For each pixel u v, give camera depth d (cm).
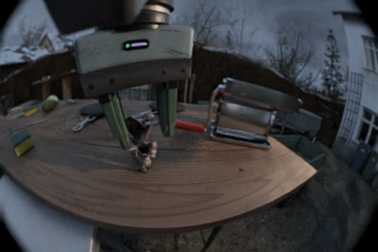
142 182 16.3
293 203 75.5
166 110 13.1
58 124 26.0
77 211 8.1
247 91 21.2
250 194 15.7
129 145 13.5
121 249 19.5
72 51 149.7
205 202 14.4
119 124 11.2
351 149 115.5
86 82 6.5
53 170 11.4
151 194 14.6
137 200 13.1
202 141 31.6
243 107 33.1
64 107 42.8
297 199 78.9
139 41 6.8
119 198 12.6
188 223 11.2
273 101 20.5
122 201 12.3
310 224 43.7
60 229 7.4
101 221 8.6
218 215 12.4
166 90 11.6
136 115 42.3
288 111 21.0
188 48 8.8
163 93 11.7
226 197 15.4
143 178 17.1
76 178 12.7
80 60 5.3
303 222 50.0
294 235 42.1
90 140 23.3
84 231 10.4
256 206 13.4
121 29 5.5
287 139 114.1
